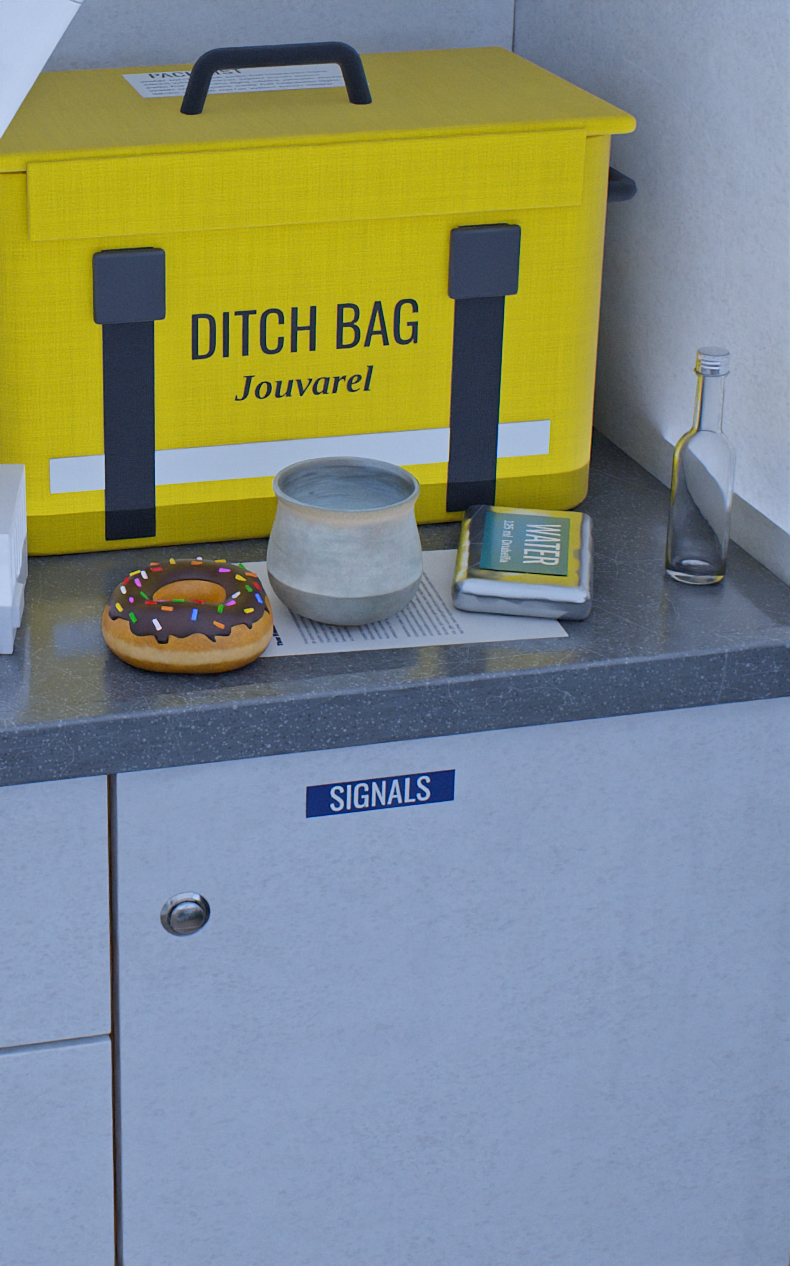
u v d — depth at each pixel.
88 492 1.342
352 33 1.598
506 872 1.220
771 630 1.200
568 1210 1.309
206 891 1.190
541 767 1.201
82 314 1.303
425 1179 1.282
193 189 1.278
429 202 1.301
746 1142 1.316
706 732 1.212
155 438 1.336
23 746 1.126
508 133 1.295
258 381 1.333
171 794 1.166
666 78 1.387
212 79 1.438
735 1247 1.342
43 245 1.286
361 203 1.296
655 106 1.406
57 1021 1.201
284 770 1.173
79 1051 1.210
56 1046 1.209
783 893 1.259
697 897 1.249
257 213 1.289
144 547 1.362
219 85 1.419
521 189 1.307
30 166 1.260
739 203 1.308
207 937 1.200
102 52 1.570
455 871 1.214
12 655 1.231
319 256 1.312
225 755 1.149
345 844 1.195
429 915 1.221
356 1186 1.275
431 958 1.231
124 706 1.139
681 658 1.178
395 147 1.287
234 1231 1.271
